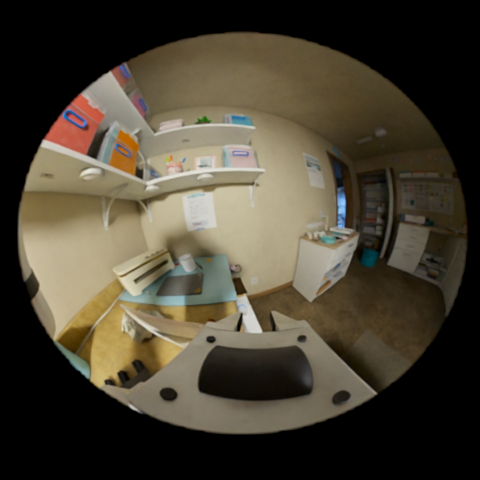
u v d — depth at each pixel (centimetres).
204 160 39.8
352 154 78.4
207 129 32.2
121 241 31.2
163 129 22.8
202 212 62.4
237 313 8.5
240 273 80.8
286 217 79.2
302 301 74.5
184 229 61.8
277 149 62.4
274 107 37.4
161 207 53.7
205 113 36.5
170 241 60.7
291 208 78.6
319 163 75.9
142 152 29.9
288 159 67.1
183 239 63.0
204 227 65.1
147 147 28.4
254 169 42.9
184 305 24.6
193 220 62.0
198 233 64.9
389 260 51.2
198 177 40.2
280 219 78.1
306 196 80.2
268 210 73.7
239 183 63.7
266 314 68.7
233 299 28.7
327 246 55.8
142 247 49.6
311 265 73.8
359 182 109.5
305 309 63.4
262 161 62.9
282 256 87.9
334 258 55.3
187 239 63.8
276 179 69.3
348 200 119.9
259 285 90.3
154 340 8.4
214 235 68.1
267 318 63.8
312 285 71.0
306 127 59.7
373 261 71.3
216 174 43.1
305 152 69.0
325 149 74.3
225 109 38.4
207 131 34.0
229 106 37.3
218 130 34.9
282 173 69.2
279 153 63.9
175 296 28.2
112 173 11.0
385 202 81.0
